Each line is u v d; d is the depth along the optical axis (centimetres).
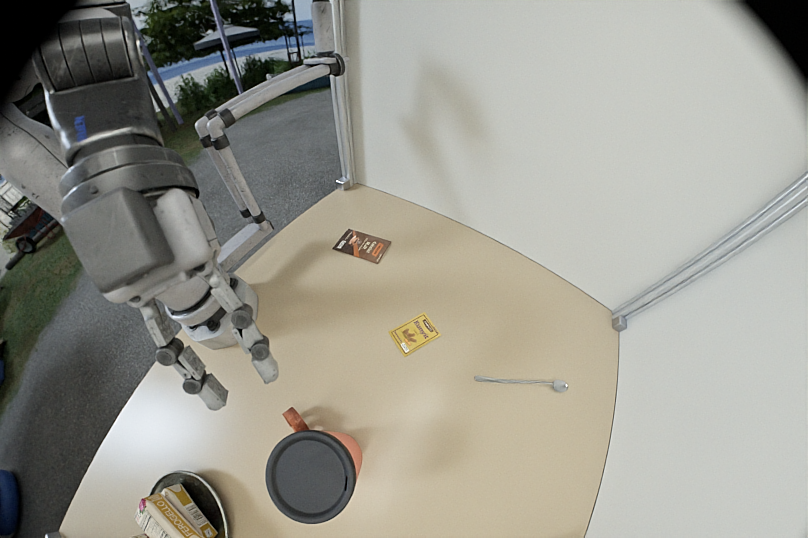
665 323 30.4
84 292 103.3
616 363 39.5
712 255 20.9
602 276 41.2
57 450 53.0
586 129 23.0
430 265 45.0
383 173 50.5
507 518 26.1
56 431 57.3
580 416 33.8
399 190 52.9
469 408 33.2
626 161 22.9
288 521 23.5
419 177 47.0
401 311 39.6
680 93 11.6
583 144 25.0
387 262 44.2
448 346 37.5
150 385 27.9
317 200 162.7
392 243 46.8
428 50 23.4
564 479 28.9
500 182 38.7
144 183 5.1
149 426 24.9
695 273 25.1
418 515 25.9
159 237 6.3
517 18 15.0
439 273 44.3
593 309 45.3
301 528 23.3
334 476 17.3
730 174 13.3
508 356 37.7
